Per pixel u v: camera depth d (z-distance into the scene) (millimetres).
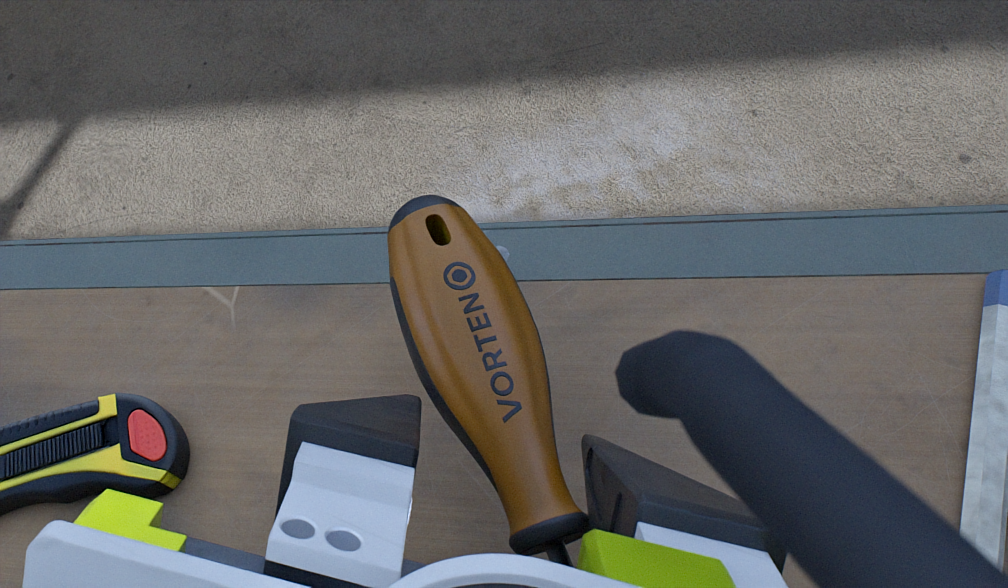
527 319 217
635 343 266
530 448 199
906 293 253
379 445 164
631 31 1320
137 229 1376
